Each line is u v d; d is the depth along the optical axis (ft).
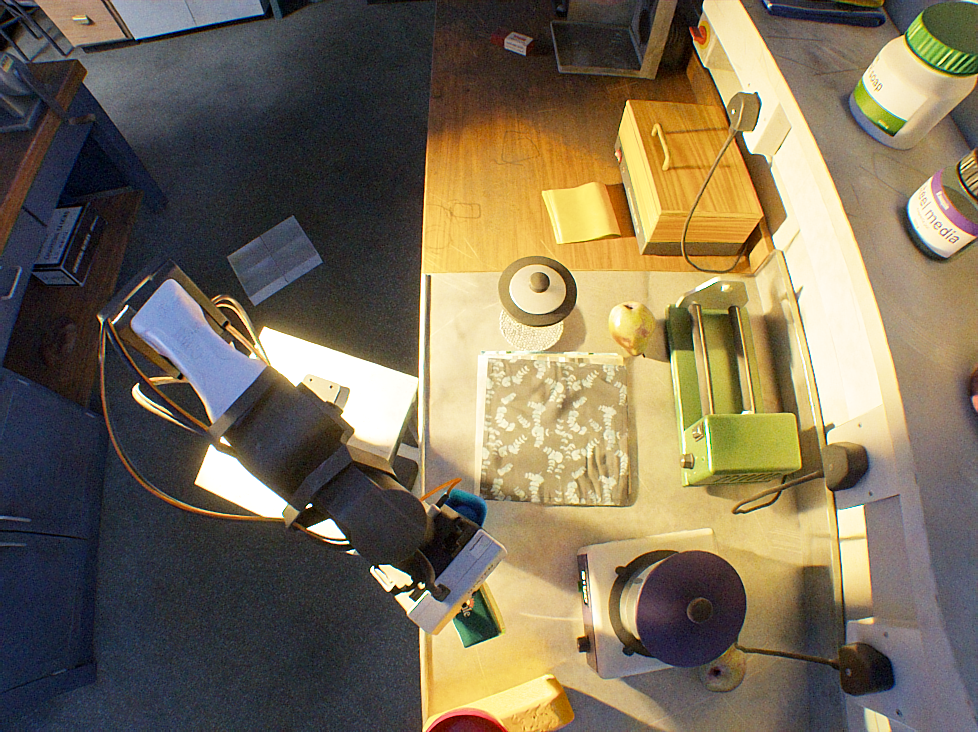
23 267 4.050
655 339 2.893
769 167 2.817
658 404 2.765
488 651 2.338
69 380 5.231
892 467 1.151
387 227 6.615
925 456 1.009
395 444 2.945
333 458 1.233
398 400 3.006
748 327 2.819
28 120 3.988
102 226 5.918
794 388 2.638
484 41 3.771
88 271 5.750
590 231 3.107
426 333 2.892
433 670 2.302
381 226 6.620
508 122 3.438
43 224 4.313
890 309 1.142
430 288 2.987
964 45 1.063
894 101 1.218
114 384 5.859
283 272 6.378
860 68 1.498
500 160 3.315
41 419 4.305
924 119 1.212
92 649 4.728
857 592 2.019
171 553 5.182
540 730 1.816
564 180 3.264
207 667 4.760
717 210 2.661
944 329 1.127
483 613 1.692
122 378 5.888
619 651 2.030
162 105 7.621
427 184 3.242
